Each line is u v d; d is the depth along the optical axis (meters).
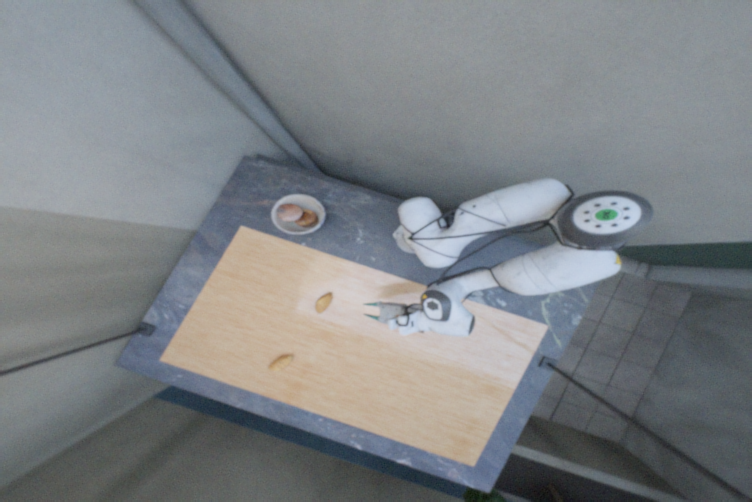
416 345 0.892
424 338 0.893
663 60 0.356
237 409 1.345
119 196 0.654
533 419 1.673
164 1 0.473
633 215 0.284
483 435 0.875
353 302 0.901
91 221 0.628
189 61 0.643
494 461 0.871
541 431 1.550
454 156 0.843
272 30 0.533
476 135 0.682
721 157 0.495
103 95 0.527
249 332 0.896
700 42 0.322
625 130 0.503
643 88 0.406
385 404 0.881
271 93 0.806
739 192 0.580
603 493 1.301
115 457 0.945
